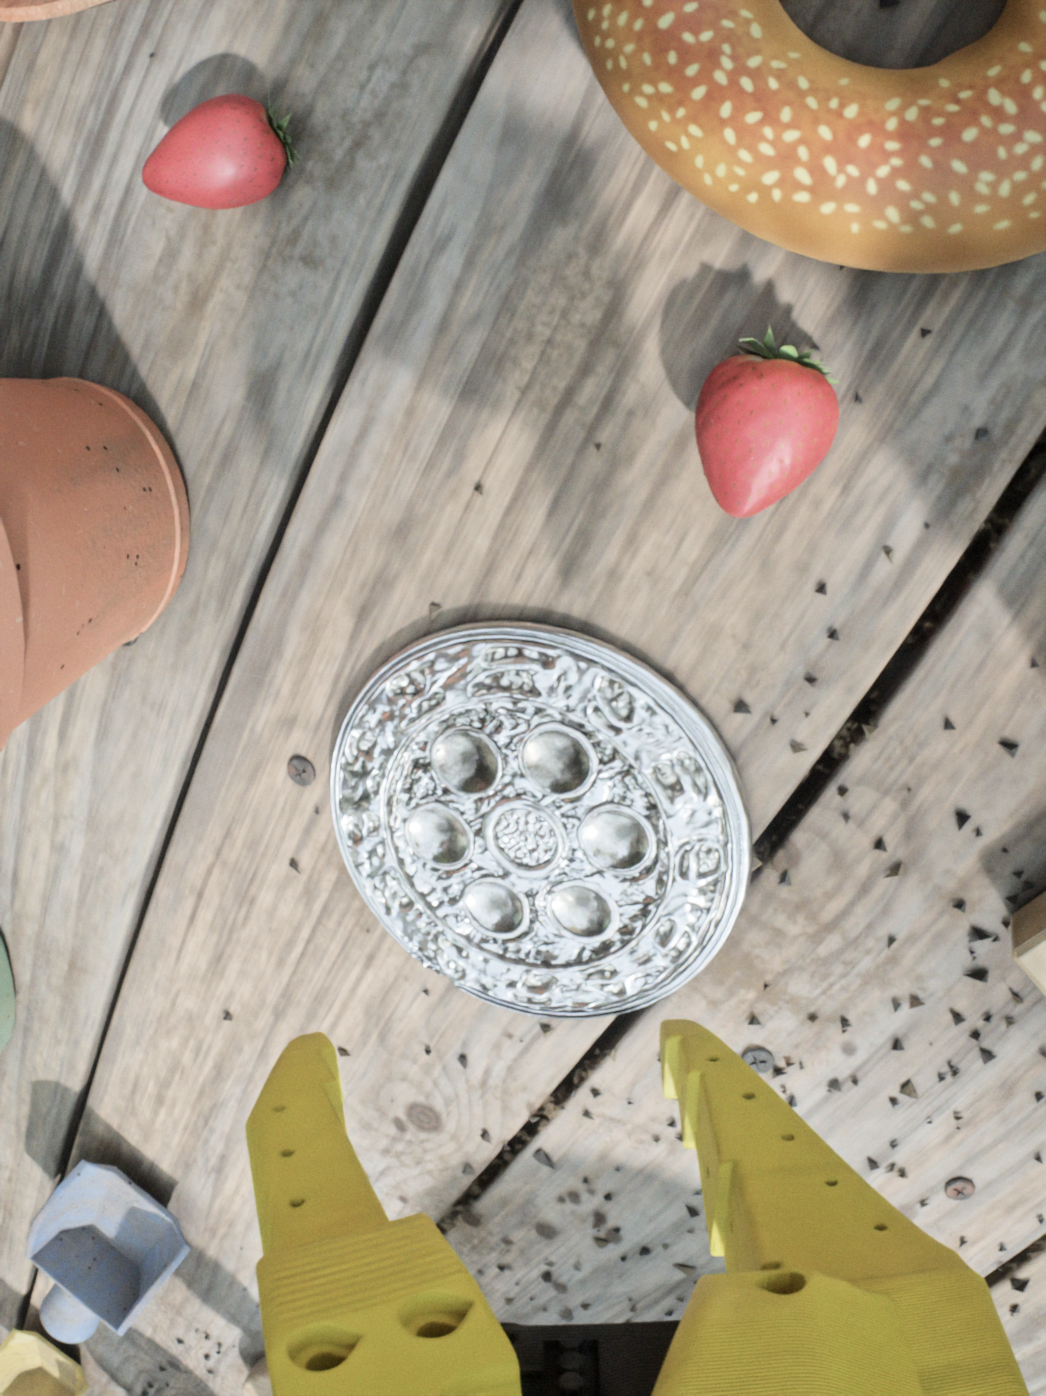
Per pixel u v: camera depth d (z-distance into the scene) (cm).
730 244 17.2
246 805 25.8
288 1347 7.6
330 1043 14.7
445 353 19.9
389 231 19.6
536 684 21.0
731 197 14.5
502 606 21.3
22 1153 37.9
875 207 13.4
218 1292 35.7
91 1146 35.1
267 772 25.2
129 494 20.9
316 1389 7.1
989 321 16.0
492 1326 7.7
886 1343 7.7
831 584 18.6
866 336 16.9
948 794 19.0
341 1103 13.8
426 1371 7.3
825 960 21.2
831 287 16.8
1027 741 18.1
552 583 20.7
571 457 19.7
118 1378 43.9
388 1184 29.1
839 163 13.2
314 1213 11.0
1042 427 16.3
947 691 18.4
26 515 17.7
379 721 22.8
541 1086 25.4
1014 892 19.1
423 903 24.0
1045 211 12.6
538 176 18.0
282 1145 12.3
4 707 17.5
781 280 17.1
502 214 18.5
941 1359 7.6
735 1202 11.2
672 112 13.9
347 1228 10.7
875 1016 21.2
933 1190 22.1
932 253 13.8
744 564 19.1
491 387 19.8
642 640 20.4
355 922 25.8
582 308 18.6
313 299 20.6
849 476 17.8
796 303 17.1
